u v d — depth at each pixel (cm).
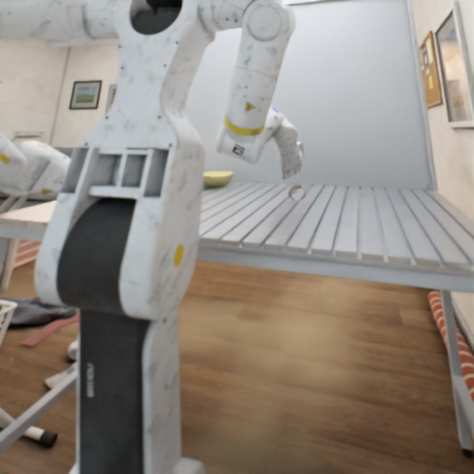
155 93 55.6
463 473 96.7
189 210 52.7
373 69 147.6
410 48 145.8
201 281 218.9
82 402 46.3
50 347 152.5
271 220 85.0
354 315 178.9
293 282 217.5
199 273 231.1
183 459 51.2
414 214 92.4
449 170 165.2
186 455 102.0
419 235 73.0
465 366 130.6
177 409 51.3
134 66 58.9
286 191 125.0
